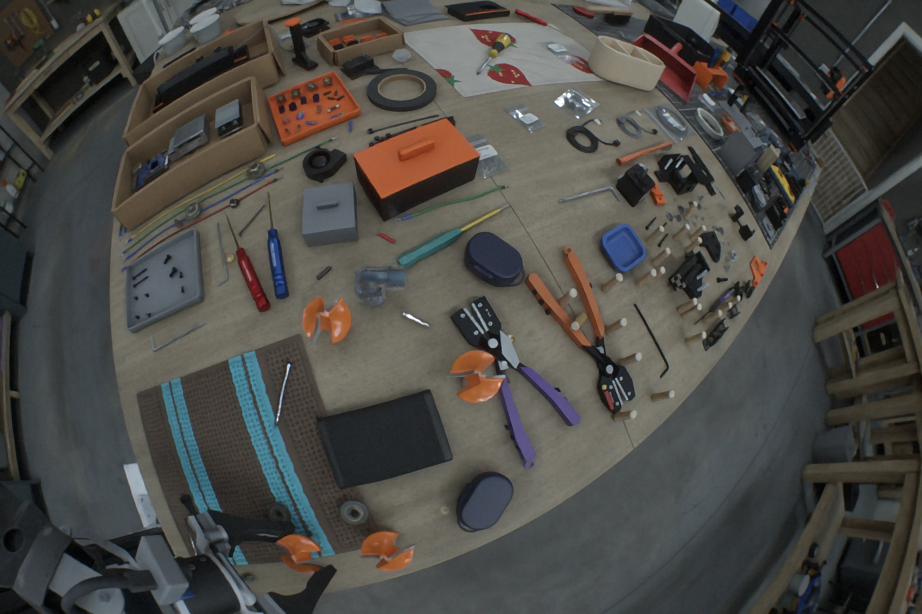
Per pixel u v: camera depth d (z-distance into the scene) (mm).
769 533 669
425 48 558
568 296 347
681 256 410
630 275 396
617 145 479
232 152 415
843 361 1014
